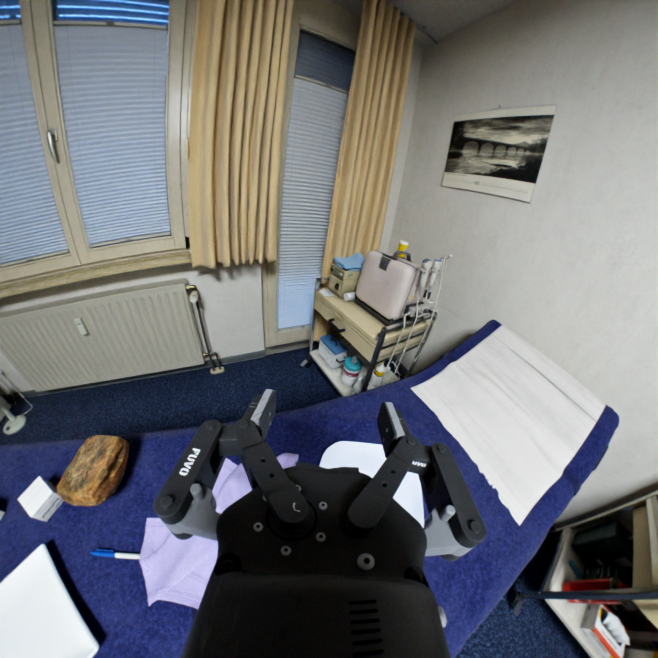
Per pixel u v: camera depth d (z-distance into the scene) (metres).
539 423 0.462
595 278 0.485
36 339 0.645
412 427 0.564
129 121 0.557
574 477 0.319
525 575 0.451
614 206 0.361
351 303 1.203
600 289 0.474
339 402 0.631
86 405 0.932
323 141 1.051
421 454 0.102
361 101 0.770
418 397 0.670
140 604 0.142
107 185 0.667
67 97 0.345
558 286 0.633
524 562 0.230
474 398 0.617
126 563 0.185
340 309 1.124
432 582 0.232
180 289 1.003
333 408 0.608
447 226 1.116
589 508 0.446
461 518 0.059
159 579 0.184
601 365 0.490
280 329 1.731
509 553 0.249
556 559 0.387
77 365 0.850
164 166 0.771
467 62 0.590
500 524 0.310
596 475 0.455
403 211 1.402
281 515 0.056
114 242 0.831
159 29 0.359
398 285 0.912
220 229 0.926
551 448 0.399
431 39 0.628
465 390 0.652
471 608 0.179
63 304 0.678
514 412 0.516
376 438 0.532
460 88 0.698
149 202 0.836
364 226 1.331
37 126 0.333
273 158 0.833
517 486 0.379
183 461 0.074
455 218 1.052
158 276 1.004
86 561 0.157
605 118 0.275
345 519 0.061
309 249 1.461
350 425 0.561
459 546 0.052
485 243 0.927
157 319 1.021
